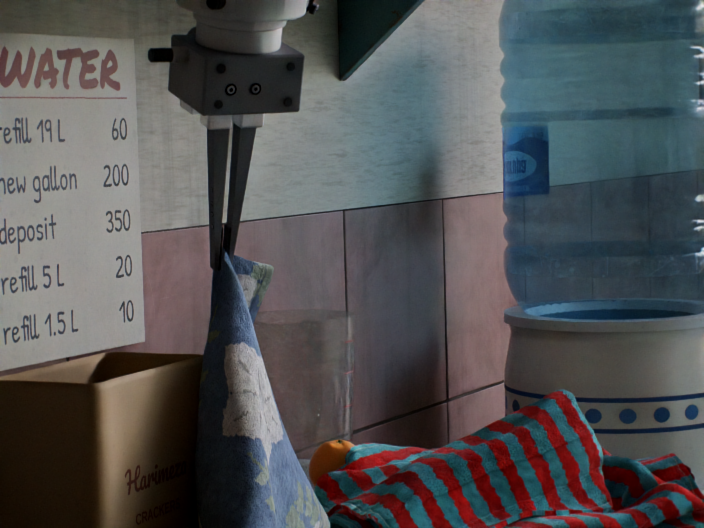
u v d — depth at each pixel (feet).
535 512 4.657
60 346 5.063
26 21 4.936
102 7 5.237
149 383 4.016
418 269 7.060
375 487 4.893
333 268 6.466
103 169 5.228
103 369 4.342
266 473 4.031
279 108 4.013
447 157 7.273
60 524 3.882
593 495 4.845
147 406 4.009
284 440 4.255
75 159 5.111
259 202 6.012
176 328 5.597
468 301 7.470
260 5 3.860
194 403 4.196
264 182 6.038
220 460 4.024
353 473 5.143
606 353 6.733
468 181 7.451
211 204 4.132
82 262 5.146
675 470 5.029
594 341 6.749
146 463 4.007
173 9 5.555
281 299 6.151
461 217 7.402
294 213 6.214
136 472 3.969
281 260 6.147
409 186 6.979
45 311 5.002
